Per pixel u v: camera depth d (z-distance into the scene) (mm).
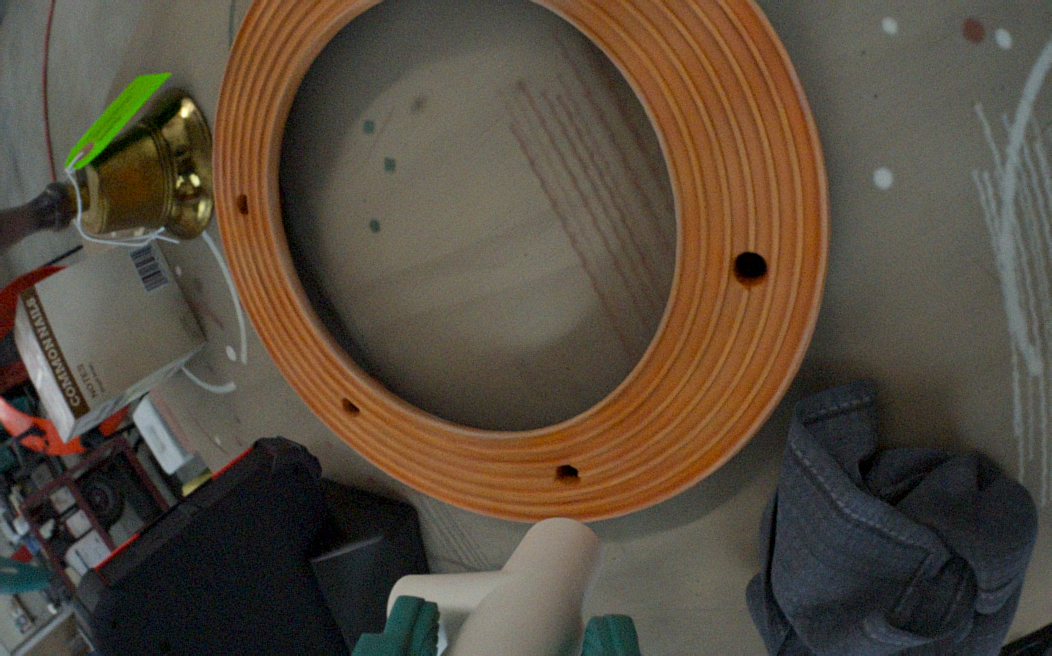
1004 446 149
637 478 201
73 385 247
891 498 155
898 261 151
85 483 2832
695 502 219
